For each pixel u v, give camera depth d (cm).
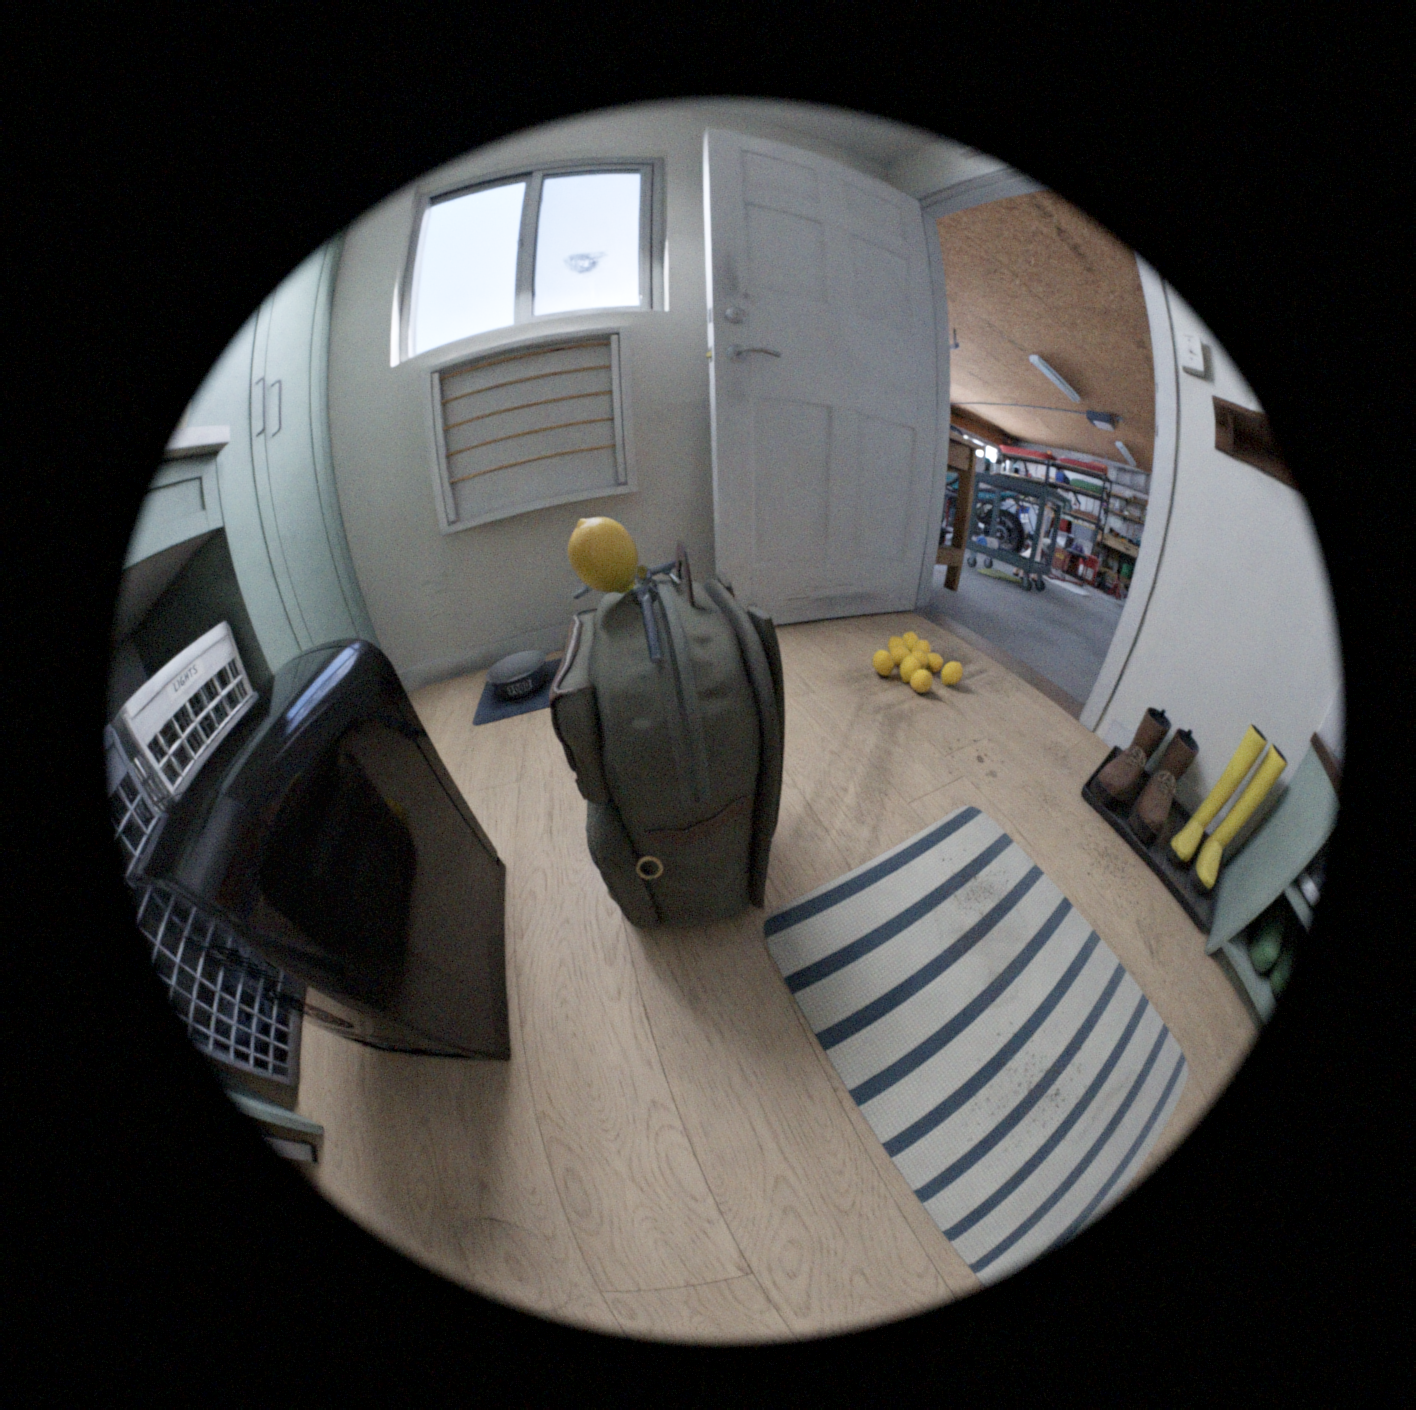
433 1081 22.4
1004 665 108.7
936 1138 18.7
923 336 73.0
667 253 50.4
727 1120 25.4
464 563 93.0
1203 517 24.8
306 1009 11.2
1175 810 46.5
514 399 69.3
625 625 29.0
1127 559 342.0
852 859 55.5
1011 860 49.7
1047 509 205.3
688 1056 32.4
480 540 91.4
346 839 19.0
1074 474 395.6
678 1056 32.3
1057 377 158.0
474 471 77.6
